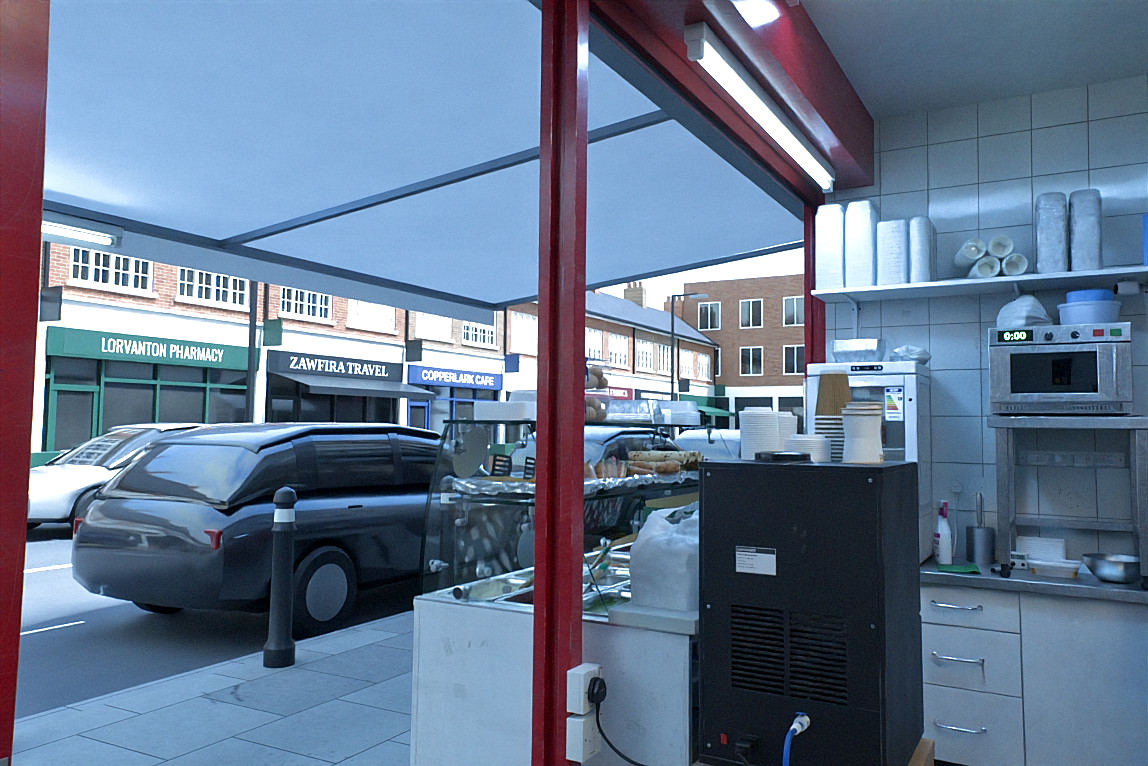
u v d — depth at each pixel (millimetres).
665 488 2809
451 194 4131
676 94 2934
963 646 3284
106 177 3587
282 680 4586
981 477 3695
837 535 1644
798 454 1738
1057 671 3134
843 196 4055
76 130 3139
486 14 2589
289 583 4895
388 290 5685
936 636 3331
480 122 3345
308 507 5949
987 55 3325
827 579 1648
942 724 3305
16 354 933
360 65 2829
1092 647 3087
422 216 4423
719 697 1738
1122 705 3037
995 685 3226
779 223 5138
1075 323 3353
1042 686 3154
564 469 1971
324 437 6335
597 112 3346
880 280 3689
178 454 6128
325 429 6359
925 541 3560
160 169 3548
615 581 2778
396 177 3849
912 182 3910
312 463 6155
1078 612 3113
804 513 1676
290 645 4869
